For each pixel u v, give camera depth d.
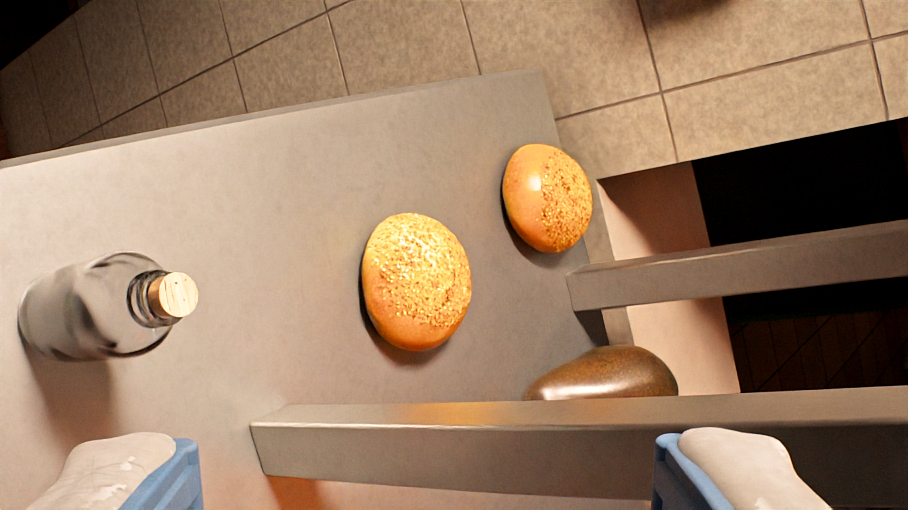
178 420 0.405
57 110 1.182
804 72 0.554
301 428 0.404
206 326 0.422
